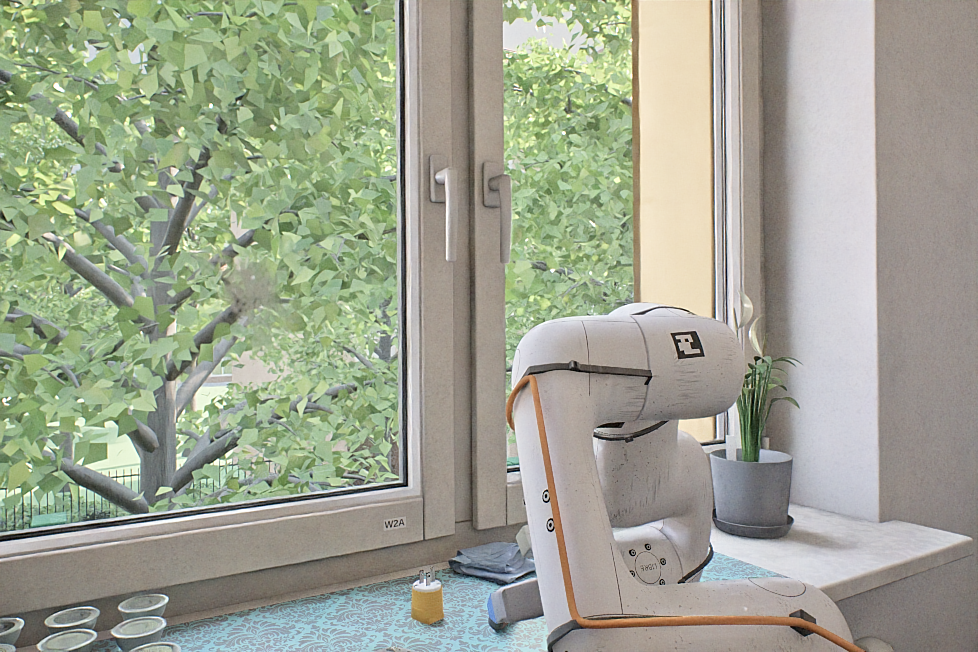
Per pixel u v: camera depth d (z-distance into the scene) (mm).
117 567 852
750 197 1446
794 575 1027
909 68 1357
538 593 724
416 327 1068
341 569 1019
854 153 1333
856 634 1257
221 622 877
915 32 1369
